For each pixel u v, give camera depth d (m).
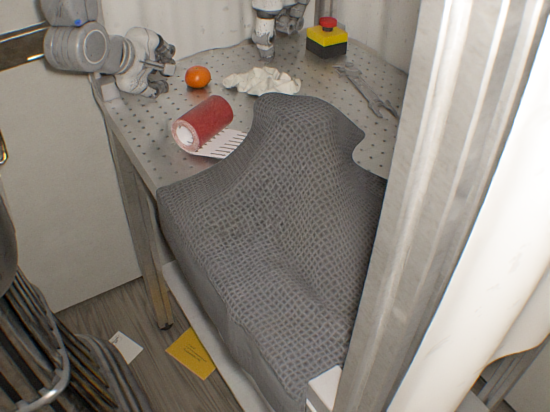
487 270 0.267
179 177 0.741
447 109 0.203
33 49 1.001
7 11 0.924
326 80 0.982
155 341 1.455
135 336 1.465
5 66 0.985
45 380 0.770
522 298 0.306
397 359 0.305
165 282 1.344
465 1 0.173
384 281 0.280
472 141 0.189
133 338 1.459
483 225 0.211
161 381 1.353
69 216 1.332
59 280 1.442
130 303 1.559
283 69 1.016
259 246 0.629
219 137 0.819
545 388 1.134
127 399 1.088
